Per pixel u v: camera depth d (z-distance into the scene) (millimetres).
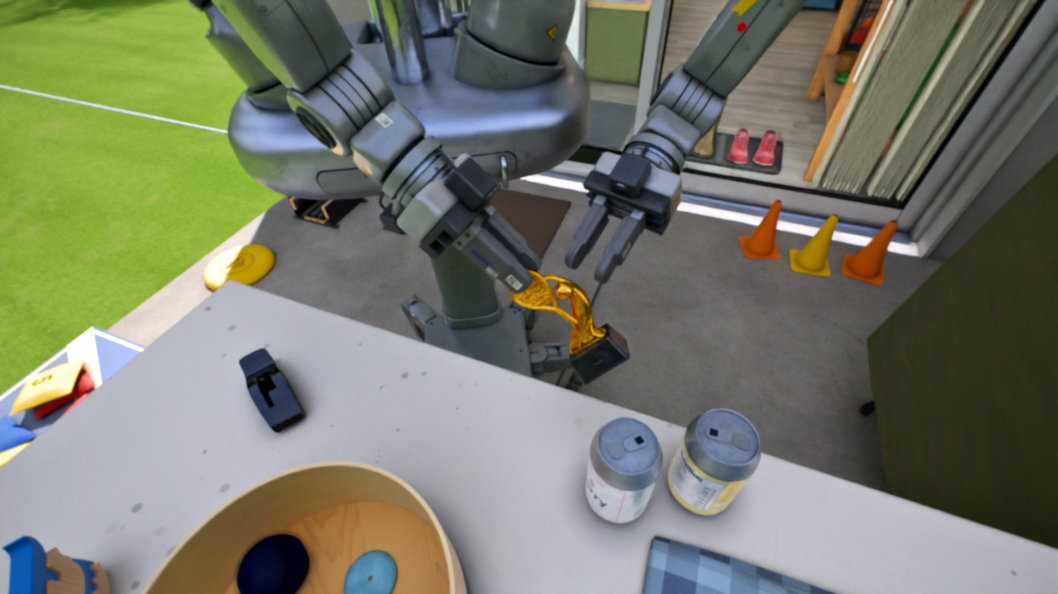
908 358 1040
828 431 1313
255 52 351
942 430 883
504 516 479
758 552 448
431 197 386
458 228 392
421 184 396
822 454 1267
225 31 508
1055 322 721
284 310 696
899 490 943
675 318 1625
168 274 1993
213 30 511
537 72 579
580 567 444
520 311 1345
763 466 506
